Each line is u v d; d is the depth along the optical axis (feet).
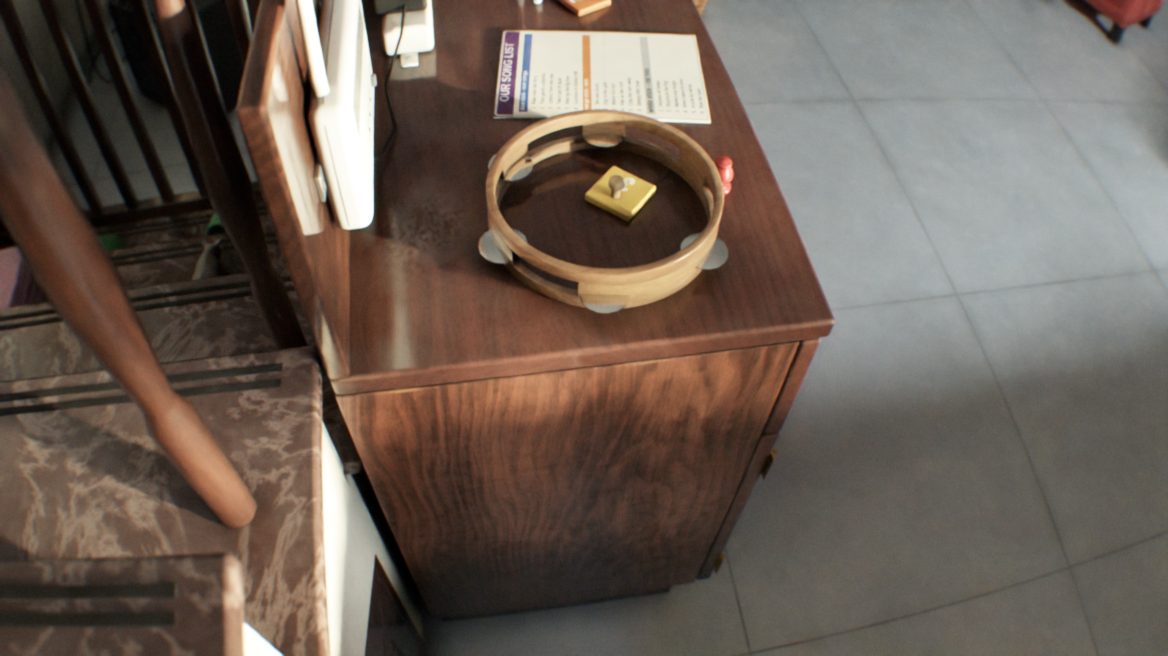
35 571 1.124
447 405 2.294
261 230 2.225
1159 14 7.932
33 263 1.035
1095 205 5.848
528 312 2.256
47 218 0.994
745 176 2.573
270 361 2.071
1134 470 4.489
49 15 3.667
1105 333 5.111
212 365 2.059
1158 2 7.264
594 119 2.527
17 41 3.728
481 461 2.587
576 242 2.400
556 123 2.500
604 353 2.204
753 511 4.386
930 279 5.336
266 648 1.414
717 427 2.644
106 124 6.159
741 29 6.897
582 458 2.670
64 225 1.025
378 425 2.327
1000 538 4.264
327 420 2.647
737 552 4.250
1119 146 6.318
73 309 1.121
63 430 1.927
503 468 2.646
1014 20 7.372
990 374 4.905
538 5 3.100
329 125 1.789
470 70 2.853
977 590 4.090
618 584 3.782
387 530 3.305
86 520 1.788
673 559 3.614
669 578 3.831
